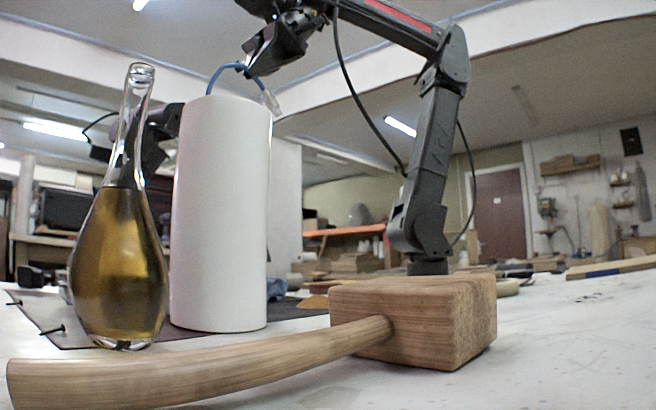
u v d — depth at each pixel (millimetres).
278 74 3490
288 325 404
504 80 3019
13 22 1823
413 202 484
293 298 709
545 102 3431
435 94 539
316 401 167
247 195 379
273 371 163
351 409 155
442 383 182
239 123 384
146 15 2330
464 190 5177
